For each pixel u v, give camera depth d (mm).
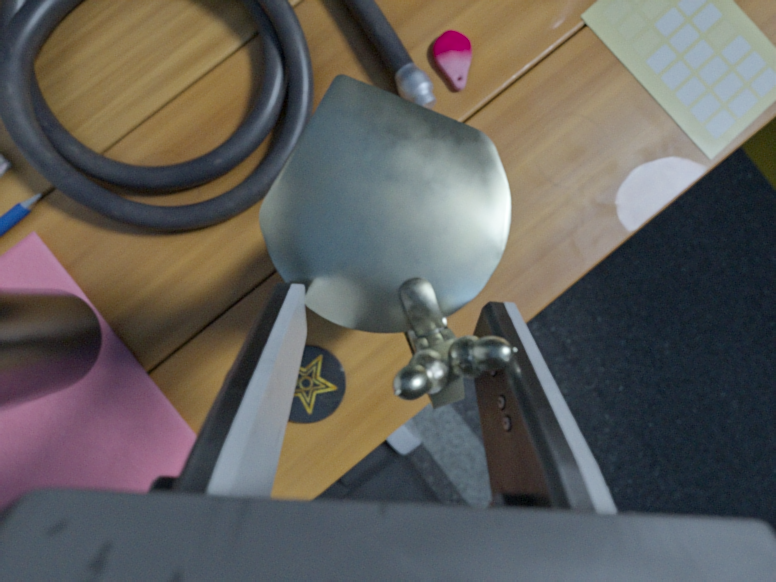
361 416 274
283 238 106
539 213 282
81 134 275
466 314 279
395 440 795
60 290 259
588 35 287
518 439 74
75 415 266
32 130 244
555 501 60
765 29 291
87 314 257
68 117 275
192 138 277
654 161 286
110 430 266
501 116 283
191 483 55
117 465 266
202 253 275
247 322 274
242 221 276
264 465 75
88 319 256
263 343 80
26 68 251
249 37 281
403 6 284
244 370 73
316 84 280
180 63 278
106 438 266
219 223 276
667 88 287
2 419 264
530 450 69
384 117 108
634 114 286
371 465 774
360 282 106
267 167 260
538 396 76
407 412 275
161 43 278
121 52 277
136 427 267
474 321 279
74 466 265
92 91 276
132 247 273
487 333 99
